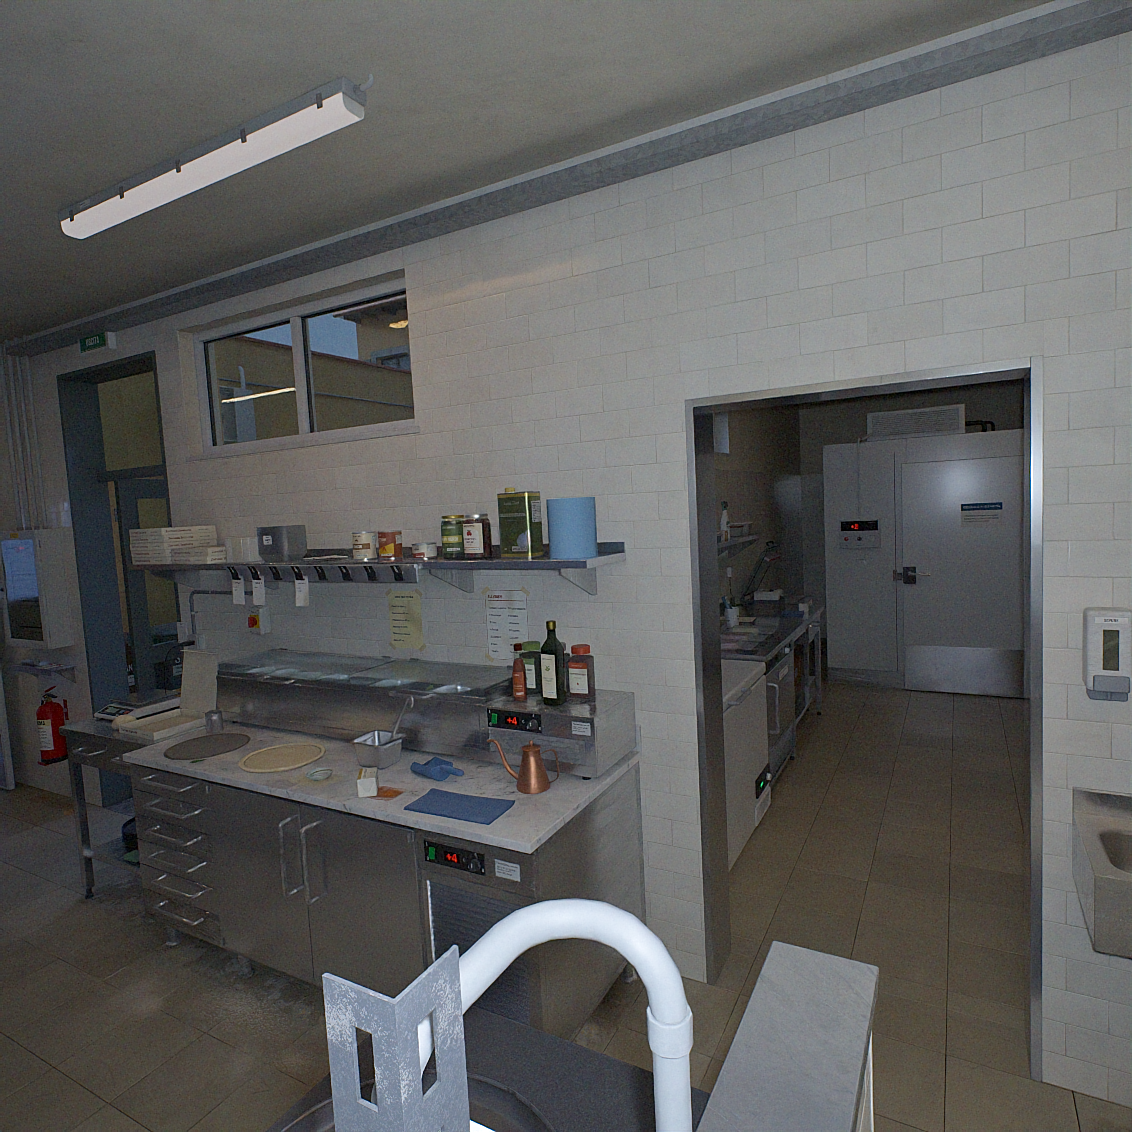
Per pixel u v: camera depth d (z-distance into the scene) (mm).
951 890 3160
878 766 4623
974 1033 2328
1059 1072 2103
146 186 2493
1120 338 1873
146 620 4844
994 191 1976
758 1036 630
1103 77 1839
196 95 2075
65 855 3957
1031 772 2062
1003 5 1868
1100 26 1772
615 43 1939
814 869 3396
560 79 2090
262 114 2180
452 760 2660
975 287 2019
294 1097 2214
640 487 2576
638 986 2639
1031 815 2072
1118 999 2014
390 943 2281
